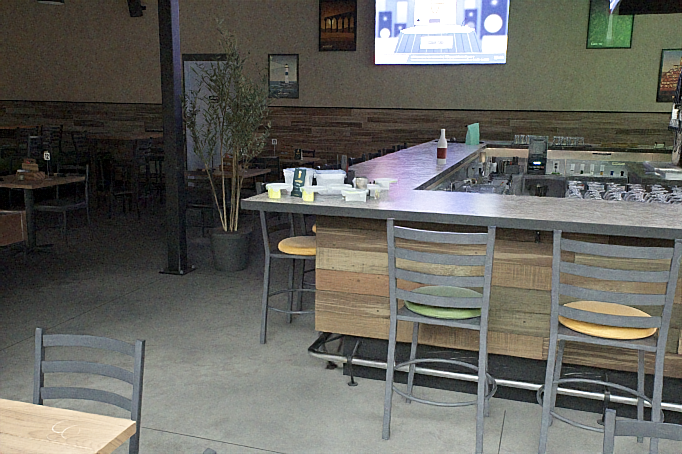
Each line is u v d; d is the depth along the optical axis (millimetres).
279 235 7706
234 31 10565
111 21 11220
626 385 3350
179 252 5953
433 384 3672
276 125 10620
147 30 11041
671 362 3142
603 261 3154
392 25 9577
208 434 3143
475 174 7485
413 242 3426
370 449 3028
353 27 9943
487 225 2993
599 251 2595
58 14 11516
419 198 3489
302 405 3449
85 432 1659
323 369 3909
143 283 5654
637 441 3136
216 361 4007
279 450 3009
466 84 9597
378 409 3417
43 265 6208
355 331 3621
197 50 10825
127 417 3302
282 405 3446
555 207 3252
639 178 5050
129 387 3639
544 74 9248
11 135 12282
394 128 10029
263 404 3455
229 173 7327
